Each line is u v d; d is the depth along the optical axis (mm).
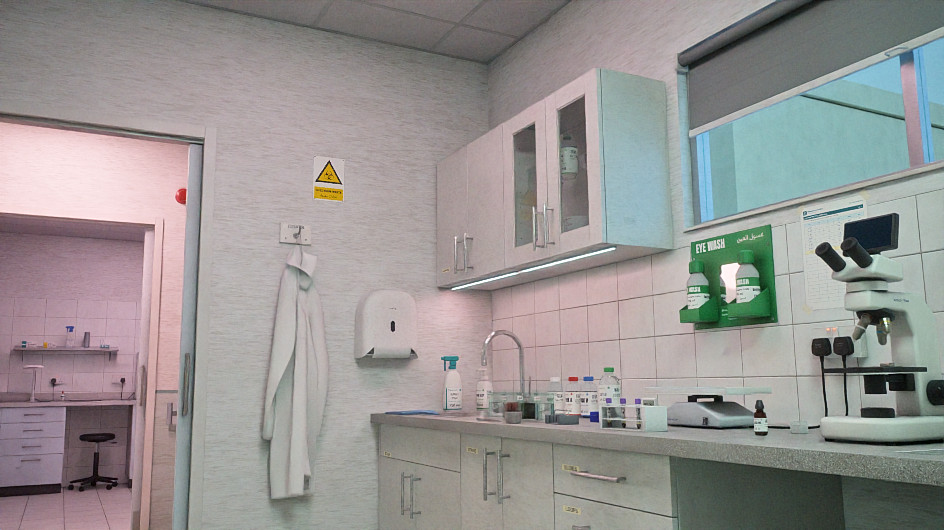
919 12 1994
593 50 3218
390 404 3550
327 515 3348
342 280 3523
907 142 2031
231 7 3414
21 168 4756
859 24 2149
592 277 3133
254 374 3285
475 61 4009
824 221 2180
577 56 3320
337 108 3625
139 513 4837
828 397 2137
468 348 3775
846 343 2034
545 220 2823
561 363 3293
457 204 3568
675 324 2690
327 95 3611
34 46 3061
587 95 2702
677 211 2714
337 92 3636
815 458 1426
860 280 1662
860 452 1377
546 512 2265
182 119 3289
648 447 1831
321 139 3568
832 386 2128
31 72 3043
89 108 3124
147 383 4915
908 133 2030
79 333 8457
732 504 1893
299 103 3542
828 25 2240
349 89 3667
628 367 2901
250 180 3389
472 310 3814
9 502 7113
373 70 3739
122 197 5003
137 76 3227
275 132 3470
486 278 3405
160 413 4934
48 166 4827
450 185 3646
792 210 2280
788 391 2256
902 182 1982
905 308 1657
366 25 3599
